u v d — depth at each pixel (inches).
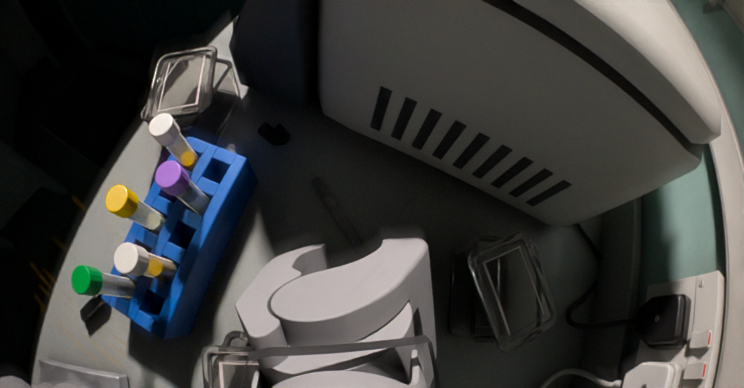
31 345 30.39
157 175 6.69
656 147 5.89
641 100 5.44
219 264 10.29
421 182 12.54
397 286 4.32
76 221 40.02
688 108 4.45
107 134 45.78
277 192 11.47
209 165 9.39
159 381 8.54
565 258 12.58
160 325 7.51
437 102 8.62
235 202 9.94
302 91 11.01
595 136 6.86
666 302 6.94
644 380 6.40
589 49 5.50
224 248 10.36
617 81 5.40
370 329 3.92
